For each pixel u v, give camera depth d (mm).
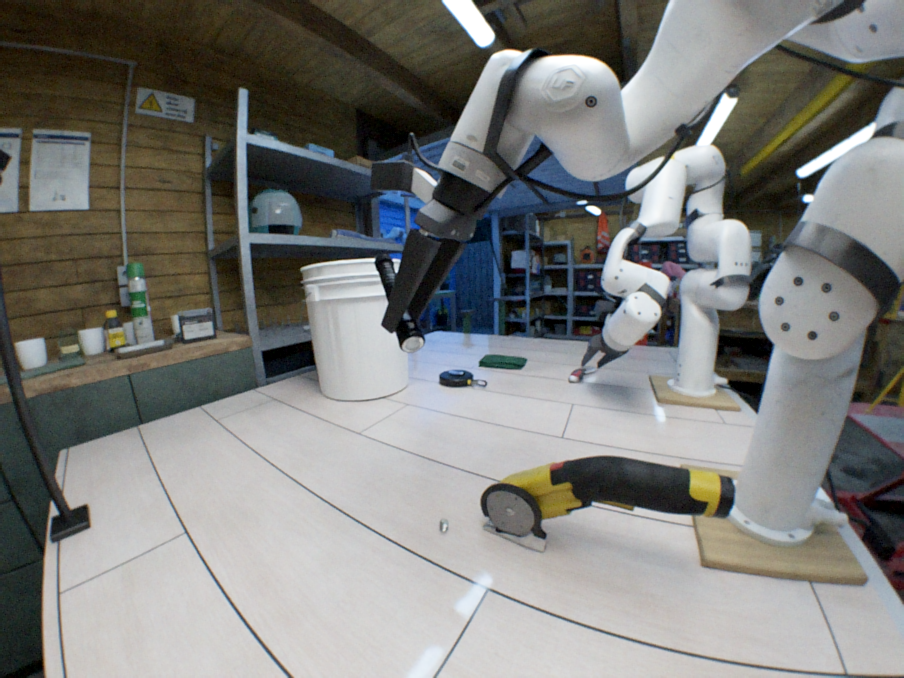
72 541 240
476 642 191
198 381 780
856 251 100
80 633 140
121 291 888
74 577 194
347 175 1437
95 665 119
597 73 151
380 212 4386
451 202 276
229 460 482
